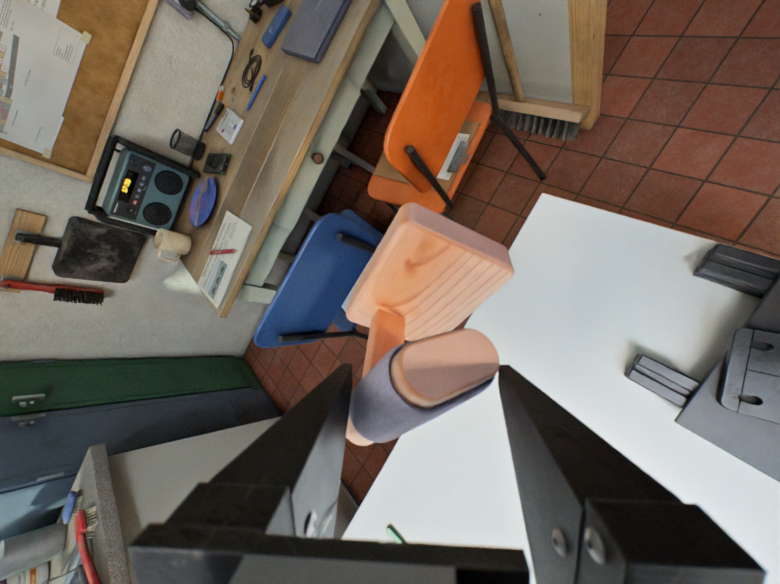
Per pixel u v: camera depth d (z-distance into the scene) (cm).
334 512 11.3
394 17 91.0
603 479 7.8
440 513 41.8
